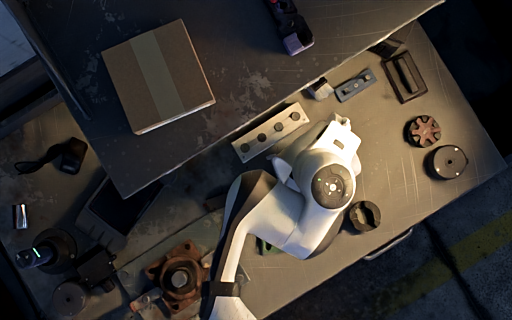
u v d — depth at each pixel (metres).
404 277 2.846
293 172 1.562
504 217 2.845
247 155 1.921
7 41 1.498
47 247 1.851
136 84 1.296
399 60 1.913
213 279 1.419
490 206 2.847
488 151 1.955
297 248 1.463
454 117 1.958
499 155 1.954
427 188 1.955
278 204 1.445
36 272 1.965
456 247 2.845
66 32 1.353
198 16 1.350
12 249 1.968
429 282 2.844
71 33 1.352
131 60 1.297
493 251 2.843
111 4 1.352
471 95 2.822
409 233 2.047
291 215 1.447
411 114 1.960
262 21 1.348
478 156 1.955
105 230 1.927
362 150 1.959
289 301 1.954
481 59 2.824
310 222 1.437
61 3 1.354
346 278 2.849
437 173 1.901
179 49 1.297
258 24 1.348
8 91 1.790
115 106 1.348
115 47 1.298
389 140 1.959
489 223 2.845
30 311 2.680
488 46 2.825
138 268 1.950
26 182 1.971
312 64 1.345
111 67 1.298
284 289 1.955
